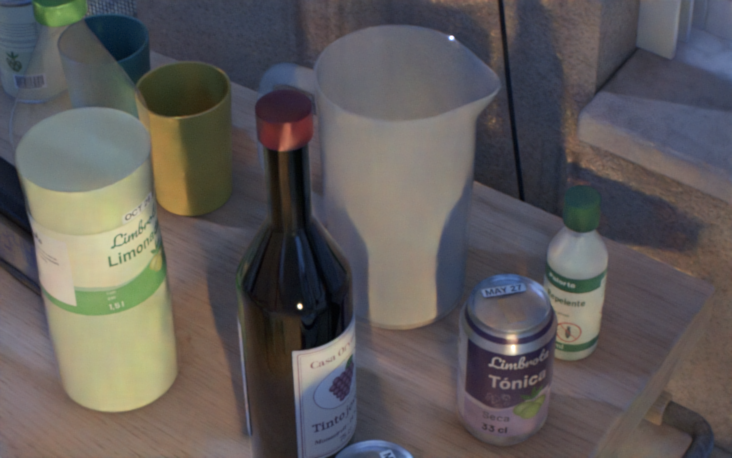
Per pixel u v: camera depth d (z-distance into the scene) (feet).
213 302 4.134
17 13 4.537
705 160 4.014
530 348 3.478
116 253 3.551
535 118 4.449
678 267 4.441
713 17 4.342
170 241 4.305
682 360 4.029
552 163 4.515
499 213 4.276
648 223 4.414
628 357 3.886
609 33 4.165
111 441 3.845
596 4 4.049
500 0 4.166
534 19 4.220
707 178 4.022
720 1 4.290
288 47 4.919
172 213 4.381
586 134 4.207
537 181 4.599
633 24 4.286
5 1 4.543
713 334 4.509
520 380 3.538
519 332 3.458
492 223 4.252
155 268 3.668
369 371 3.928
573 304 3.753
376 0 4.554
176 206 4.348
